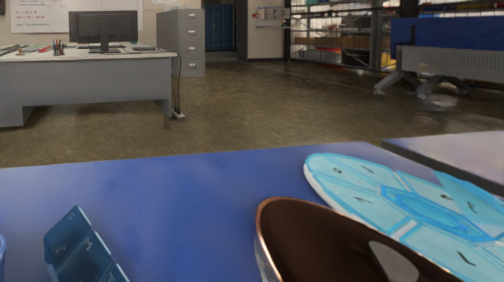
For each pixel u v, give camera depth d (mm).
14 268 109
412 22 1498
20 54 1020
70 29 1143
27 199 153
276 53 3012
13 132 1057
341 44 2363
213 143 930
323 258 96
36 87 983
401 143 216
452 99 1417
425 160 195
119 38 1137
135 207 144
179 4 2620
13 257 114
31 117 1232
